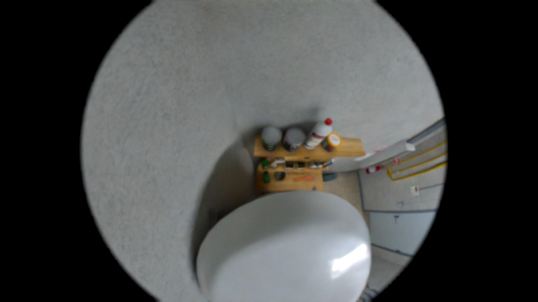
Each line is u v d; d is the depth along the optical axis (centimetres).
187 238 13.1
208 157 26.2
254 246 10.6
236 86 33.8
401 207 72.1
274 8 10.8
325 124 40.2
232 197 46.5
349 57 18.4
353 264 7.2
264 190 123.1
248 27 15.4
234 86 33.8
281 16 12.6
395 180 98.0
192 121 18.5
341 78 26.3
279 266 8.9
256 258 9.6
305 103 40.7
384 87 21.9
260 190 127.4
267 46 20.6
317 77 28.4
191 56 13.3
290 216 13.6
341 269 7.3
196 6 6.8
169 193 11.8
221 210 26.4
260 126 58.4
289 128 53.1
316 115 47.1
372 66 17.4
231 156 47.1
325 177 166.1
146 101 7.4
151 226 6.8
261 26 15.3
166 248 7.6
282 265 9.0
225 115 37.6
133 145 6.3
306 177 131.6
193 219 16.7
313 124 54.2
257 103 42.3
